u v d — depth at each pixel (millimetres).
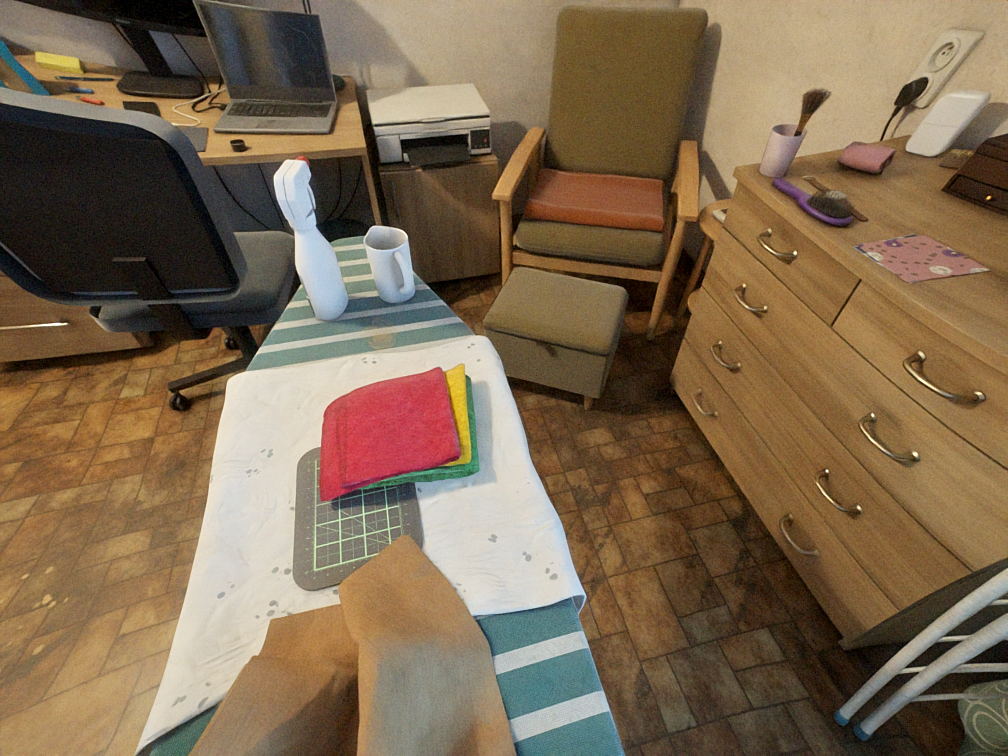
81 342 1931
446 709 457
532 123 2406
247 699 412
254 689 418
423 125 1893
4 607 1447
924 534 1047
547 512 593
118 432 1793
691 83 2038
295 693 425
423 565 546
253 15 1729
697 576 1461
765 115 1861
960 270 1006
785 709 1265
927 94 1384
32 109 1095
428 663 453
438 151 1938
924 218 1137
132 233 1225
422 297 874
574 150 2202
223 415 690
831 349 1150
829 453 1214
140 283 1299
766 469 1445
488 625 515
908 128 1432
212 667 491
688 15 1933
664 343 2120
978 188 1156
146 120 1106
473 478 626
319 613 519
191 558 1493
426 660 453
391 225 2069
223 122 1694
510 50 2179
